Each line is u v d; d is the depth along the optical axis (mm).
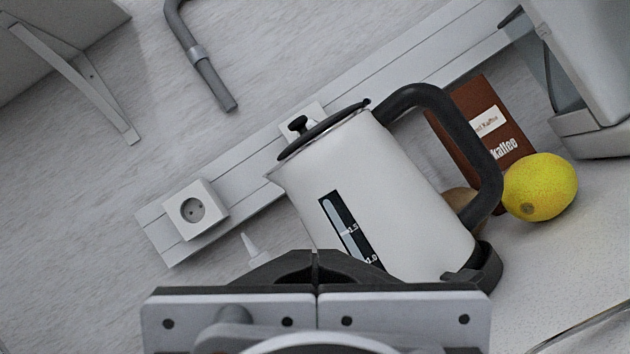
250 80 788
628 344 252
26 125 804
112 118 775
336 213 423
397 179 425
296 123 469
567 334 267
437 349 92
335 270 156
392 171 426
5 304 812
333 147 419
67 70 708
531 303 355
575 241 408
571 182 470
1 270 811
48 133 803
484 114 602
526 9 514
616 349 254
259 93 788
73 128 801
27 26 652
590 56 493
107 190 801
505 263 457
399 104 446
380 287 115
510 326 343
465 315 109
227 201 733
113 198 801
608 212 421
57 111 802
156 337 109
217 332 91
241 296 110
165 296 111
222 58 789
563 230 446
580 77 500
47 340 811
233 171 732
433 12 775
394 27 777
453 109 439
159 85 794
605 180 500
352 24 780
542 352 291
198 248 736
